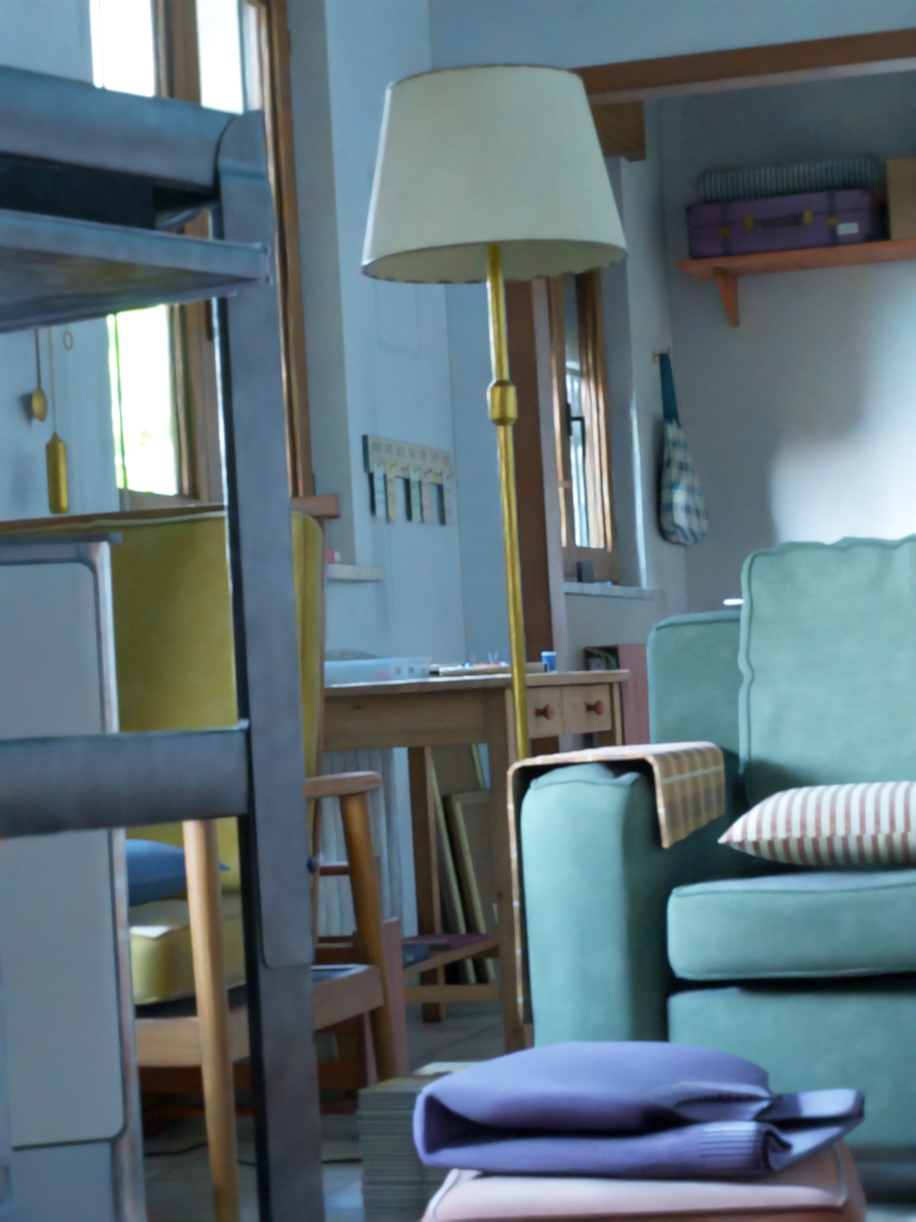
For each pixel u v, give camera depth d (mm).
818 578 4127
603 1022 3643
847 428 9565
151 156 1728
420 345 7021
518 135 4219
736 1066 2391
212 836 3589
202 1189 4199
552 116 4250
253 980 1831
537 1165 2206
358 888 4164
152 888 3789
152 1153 4529
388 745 5363
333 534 6478
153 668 4196
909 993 3562
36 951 2860
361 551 6500
